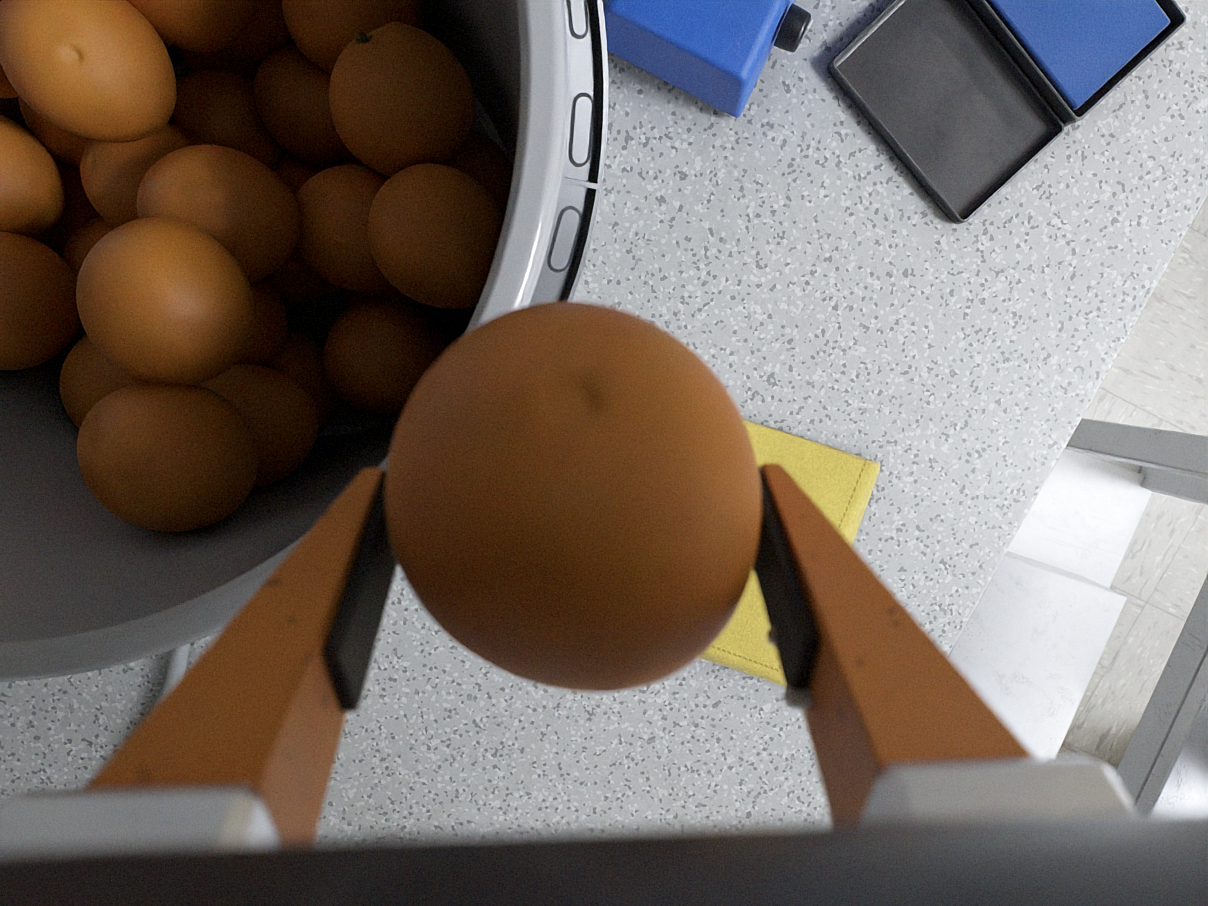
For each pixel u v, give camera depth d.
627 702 0.441
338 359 0.310
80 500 0.267
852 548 0.091
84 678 0.429
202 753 0.066
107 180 0.276
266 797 0.065
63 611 0.193
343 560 0.088
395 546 0.090
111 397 0.232
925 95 0.393
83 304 0.218
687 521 0.080
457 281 0.261
